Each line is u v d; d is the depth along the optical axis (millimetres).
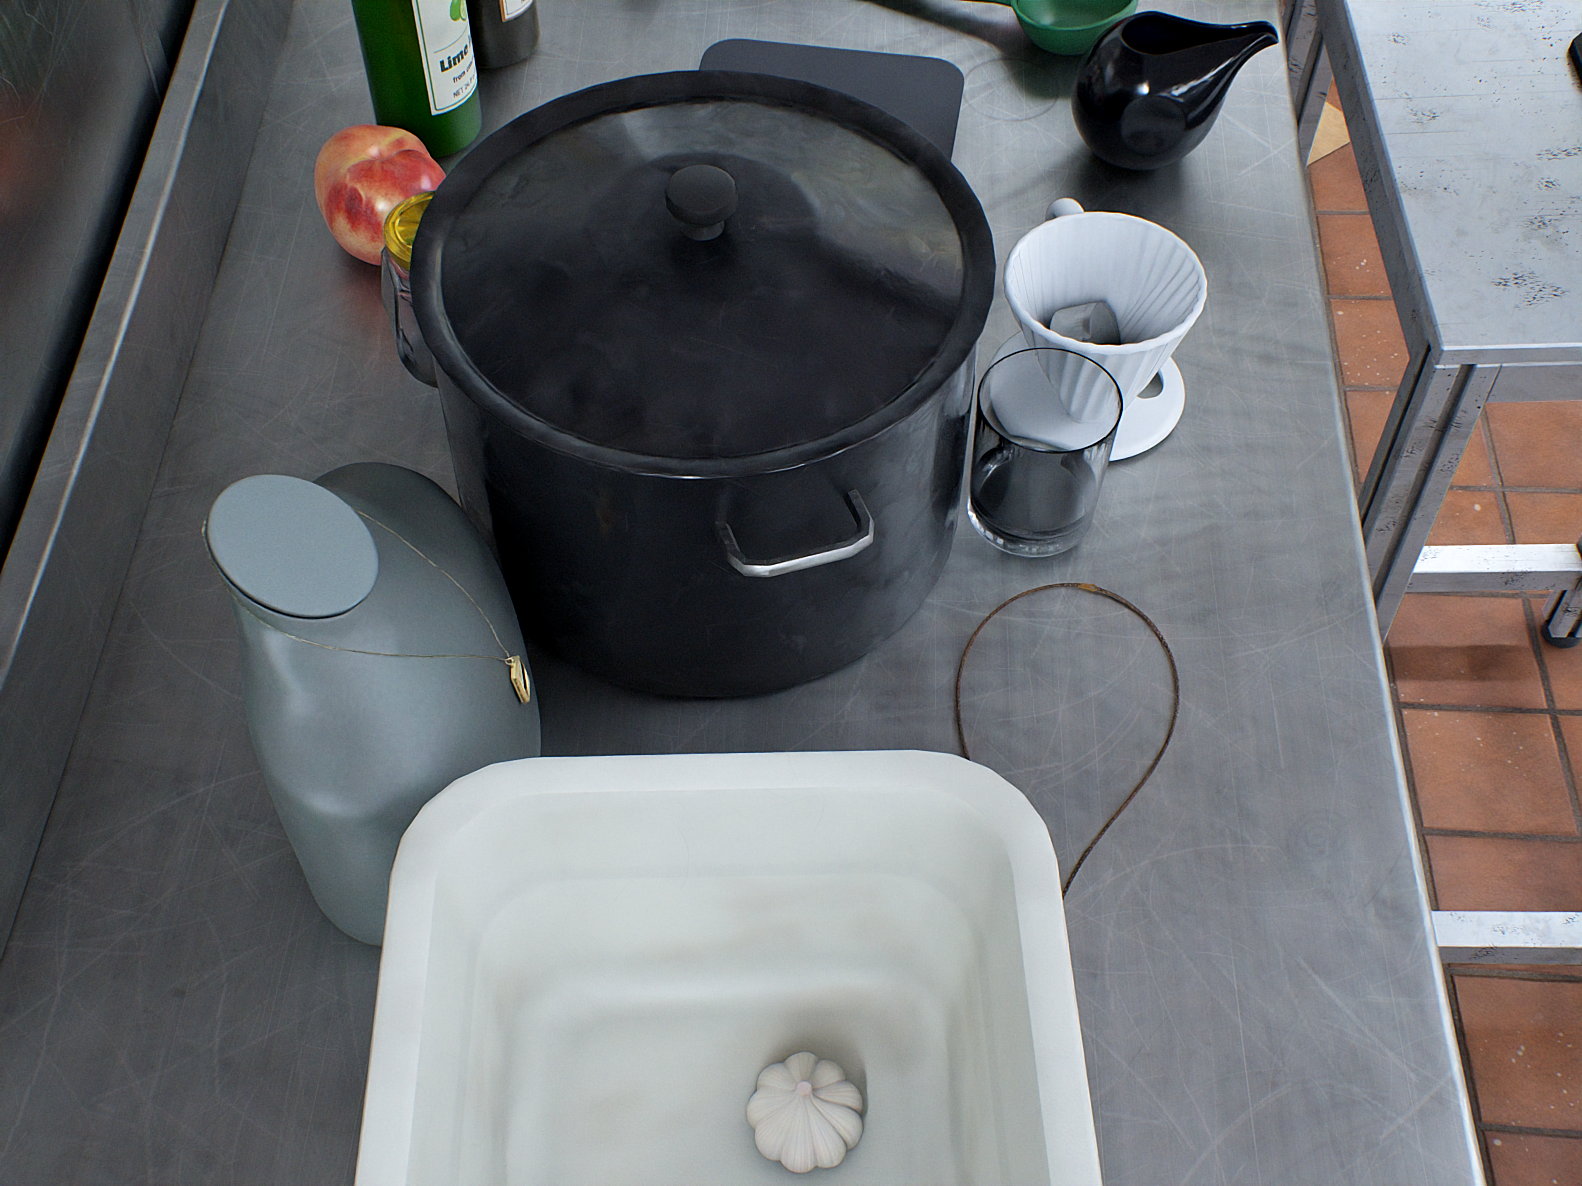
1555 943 1917
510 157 1142
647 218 1073
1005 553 1222
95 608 1164
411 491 1074
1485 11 1493
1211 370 1313
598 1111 1003
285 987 1048
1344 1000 1043
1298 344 1327
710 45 1518
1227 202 1410
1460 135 1413
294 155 1442
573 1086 1011
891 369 1037
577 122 1159
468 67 1405
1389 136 1414
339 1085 1016
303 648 957
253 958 1058
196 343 1330
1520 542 2386
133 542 1221
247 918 1073
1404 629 2310
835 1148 965
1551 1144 1946
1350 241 2698
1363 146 1460
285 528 970
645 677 1144
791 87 1171
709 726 1145
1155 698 1156
